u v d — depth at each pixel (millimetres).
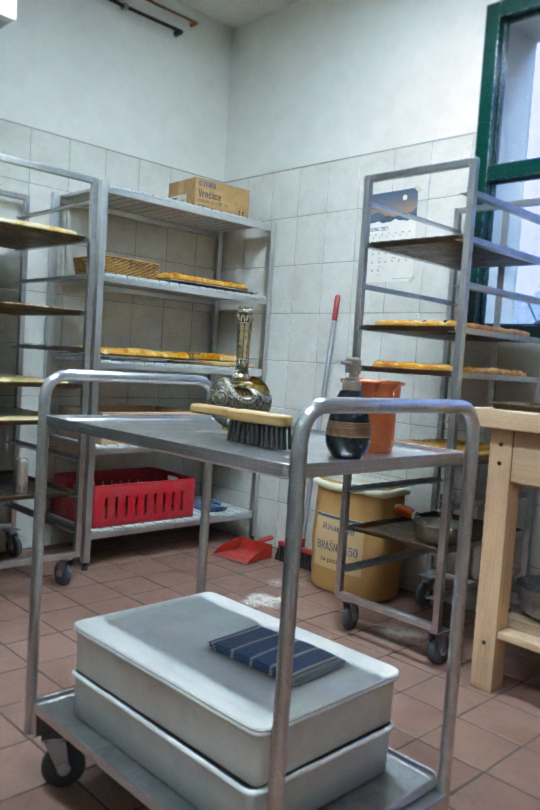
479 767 1885
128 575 3317
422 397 3310
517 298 2678
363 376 3551
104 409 3823
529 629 2358
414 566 3339
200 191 3742
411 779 1445
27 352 3555
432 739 2014
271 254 3962
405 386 3376
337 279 3671
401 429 3391
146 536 4050
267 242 3971
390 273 3436
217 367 3778
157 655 1462
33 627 1633
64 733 1530
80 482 3064
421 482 3074
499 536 2304
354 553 3144
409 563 3358
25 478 3011
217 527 4333
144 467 4036
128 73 3795
